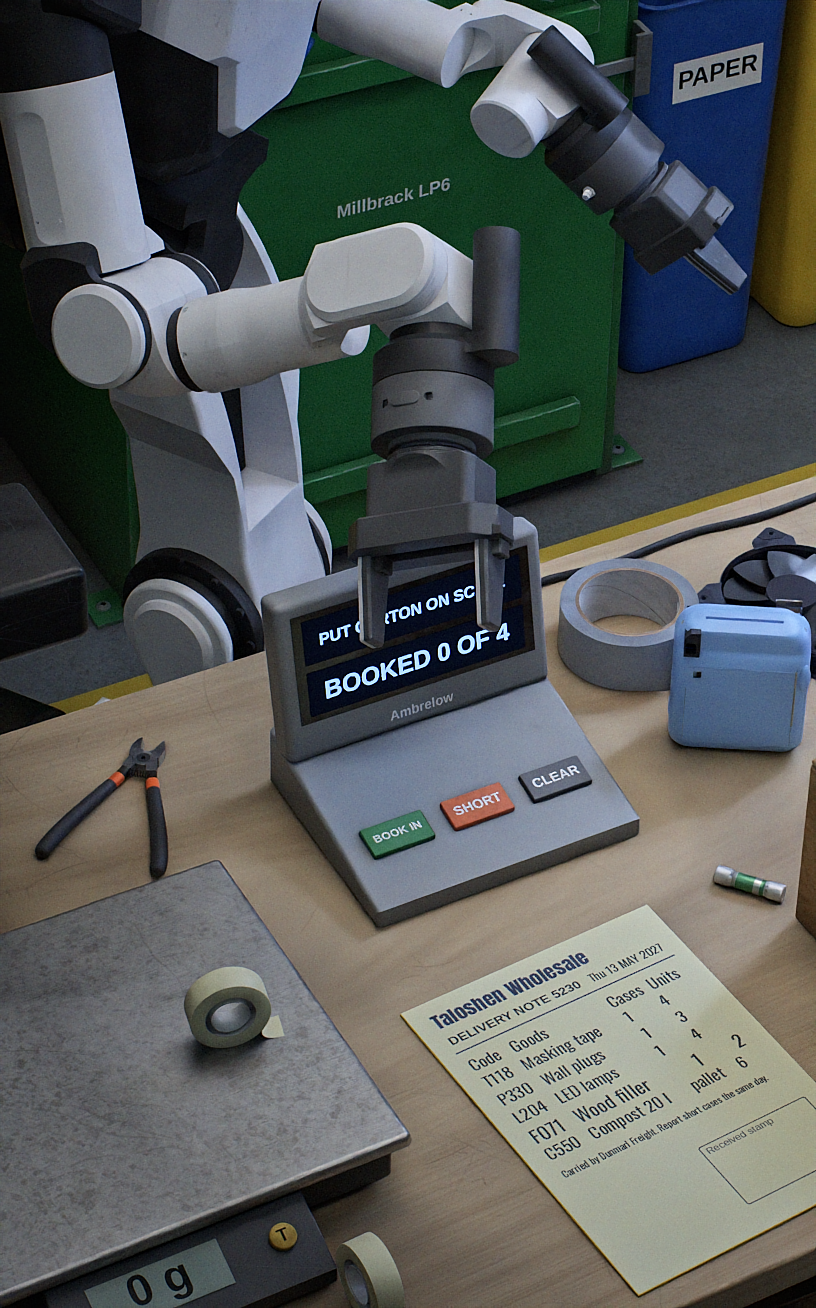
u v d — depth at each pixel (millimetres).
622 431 4522
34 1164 2265
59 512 4284
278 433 3146
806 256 4669
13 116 2615
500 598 2486
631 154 3141
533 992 2495
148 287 2639
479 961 2519
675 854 2625
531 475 4344
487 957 2523
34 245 2641
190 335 2621
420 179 3993
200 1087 2330
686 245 3173
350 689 2606
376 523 2500
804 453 4516
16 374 4285
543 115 3115
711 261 3204
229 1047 2361
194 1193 2257
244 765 2664
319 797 2588
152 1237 2227
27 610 1971
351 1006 2473
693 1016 2489
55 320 2624
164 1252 2238
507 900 2571
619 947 2538
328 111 3869
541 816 2614
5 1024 2361
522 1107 2407
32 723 3450
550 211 4127
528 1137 2386
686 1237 2327
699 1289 2297
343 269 2544
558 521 4360
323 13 3163
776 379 4643
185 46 2733
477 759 2640
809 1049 2477
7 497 2026
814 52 4473
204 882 2485
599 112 3114
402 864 2560
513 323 2529
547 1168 2365
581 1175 2362
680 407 4574
